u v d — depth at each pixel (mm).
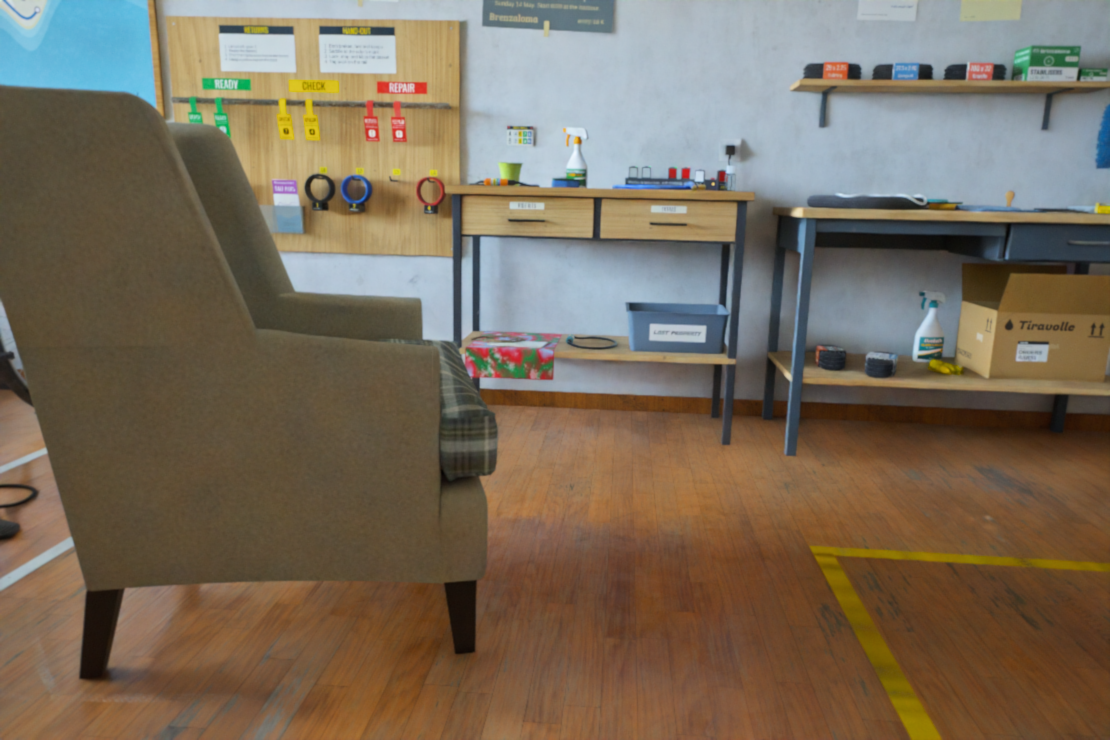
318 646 1577
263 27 3177
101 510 1400
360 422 1418
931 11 2998
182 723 1344
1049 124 3046
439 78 3164
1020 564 2020
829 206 2766
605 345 3066
